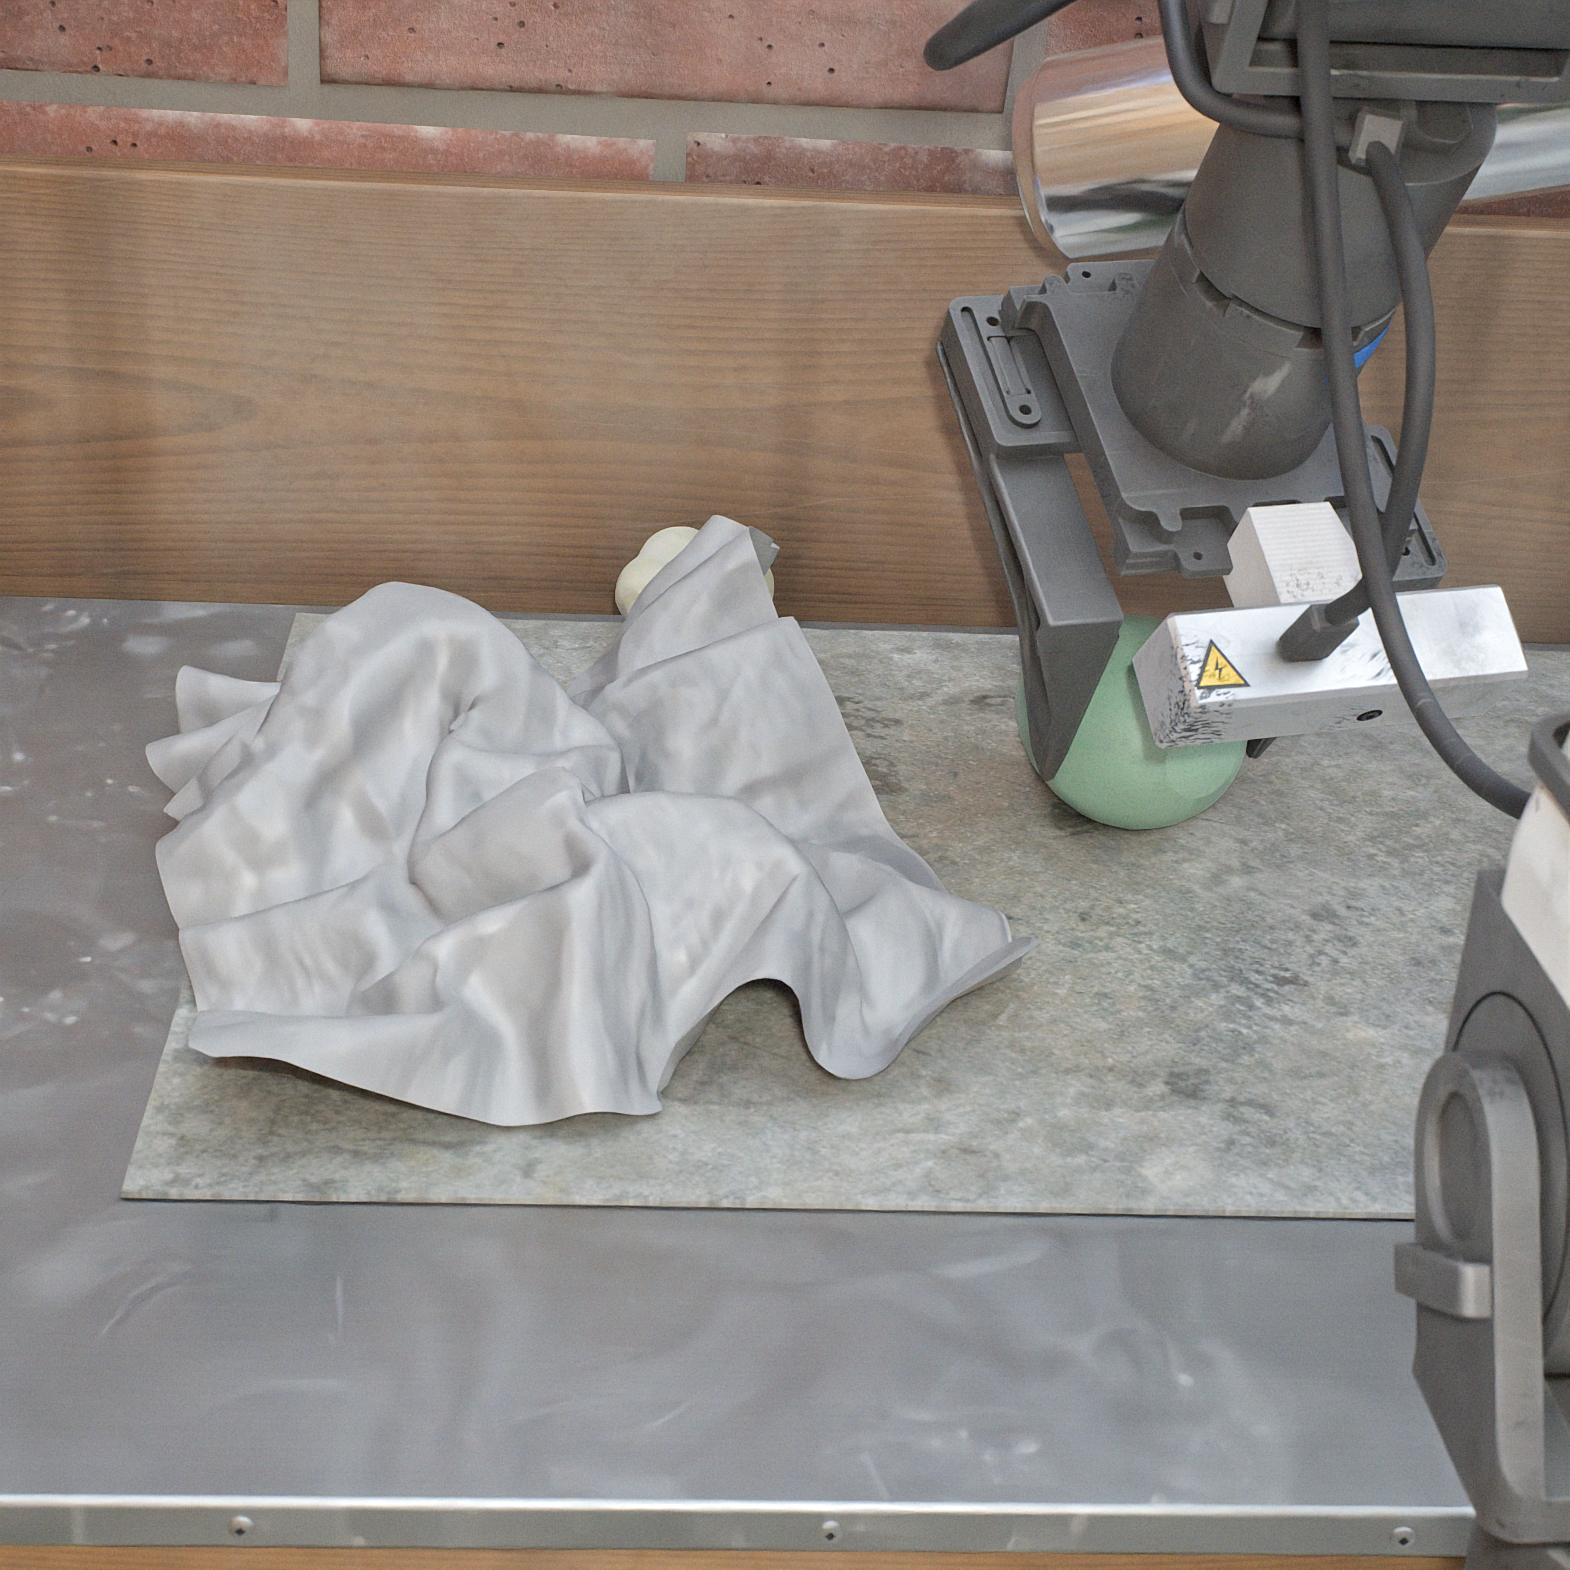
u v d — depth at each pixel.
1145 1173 0.594
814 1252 0.565
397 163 0.830
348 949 0.625
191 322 0.819
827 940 0.622
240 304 0.817
